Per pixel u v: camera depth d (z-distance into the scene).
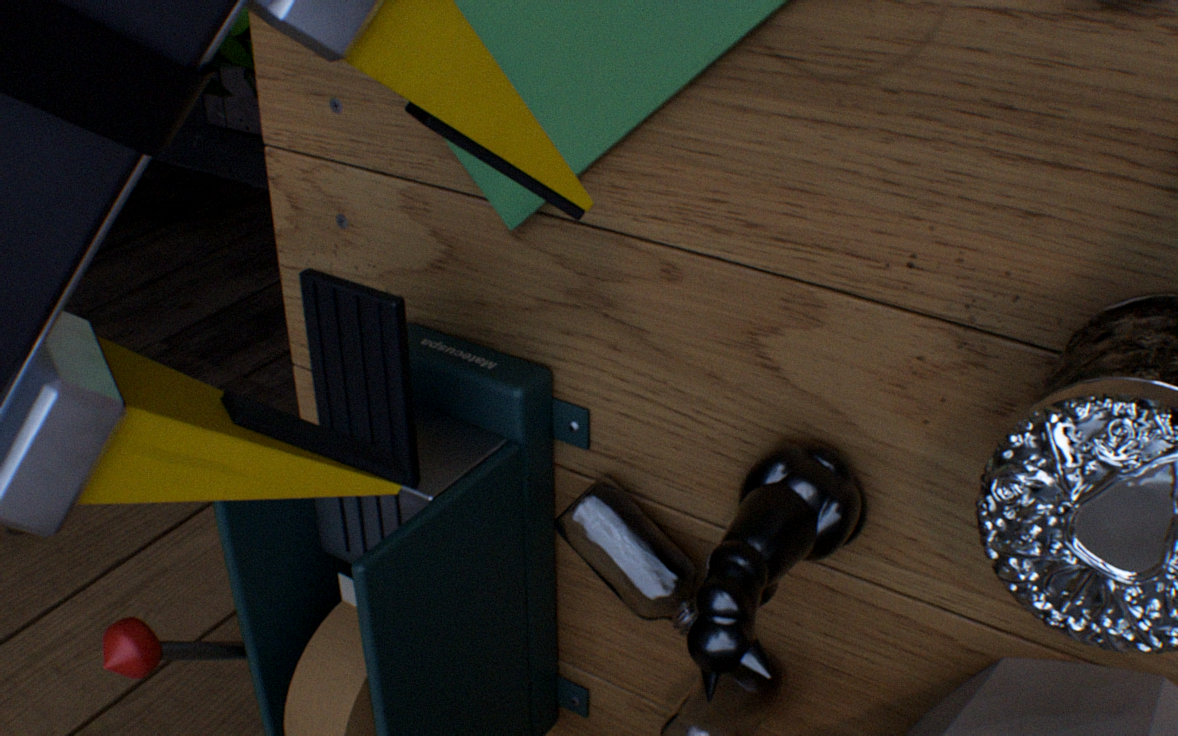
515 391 0.588
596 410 0.603
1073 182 0.417
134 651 0.542
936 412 0.493
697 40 0.467
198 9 0.121
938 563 0.525
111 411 0.144
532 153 0.167
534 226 0.572
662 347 0.561
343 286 0.529
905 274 0.473
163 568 1.037
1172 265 0.408
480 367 0.605
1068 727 0.459
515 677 0.668
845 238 0.481
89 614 0.982
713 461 0.574
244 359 1.362
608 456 0.613
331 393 0.567
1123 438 0.341
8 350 0.128
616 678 0.689
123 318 1.452
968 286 0.459
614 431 0.602
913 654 0.556
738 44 0.469
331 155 0.630
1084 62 0.395
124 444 0.151
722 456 0.570
